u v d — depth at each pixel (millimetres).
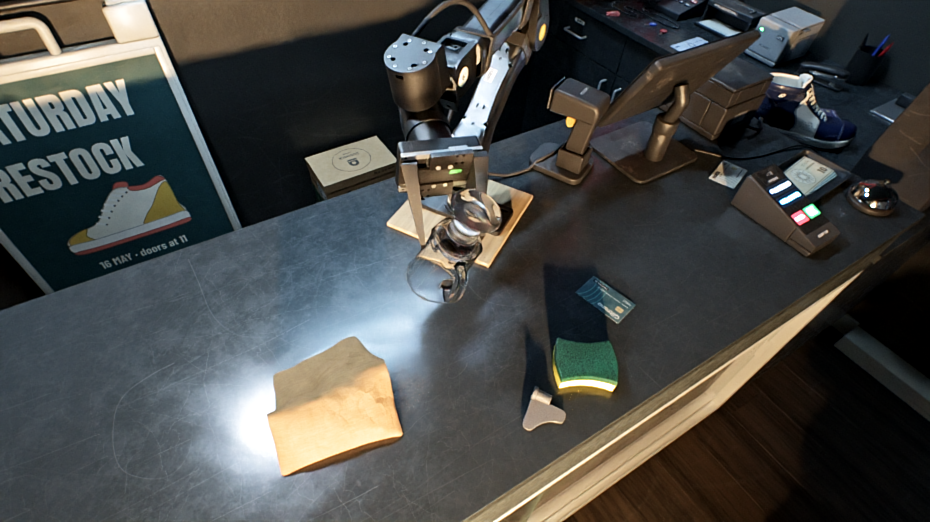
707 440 1705
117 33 1413
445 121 604
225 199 1864
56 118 1451
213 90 1738
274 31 1712
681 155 1064
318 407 602
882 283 1830
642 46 1830
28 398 662
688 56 830
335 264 839
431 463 620
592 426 658
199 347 722
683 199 980
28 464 605
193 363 705
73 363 699
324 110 2021
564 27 2145
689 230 920
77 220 1640
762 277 846
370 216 921
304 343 732
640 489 1589
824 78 1614
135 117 1556
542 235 900
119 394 670
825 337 2009
